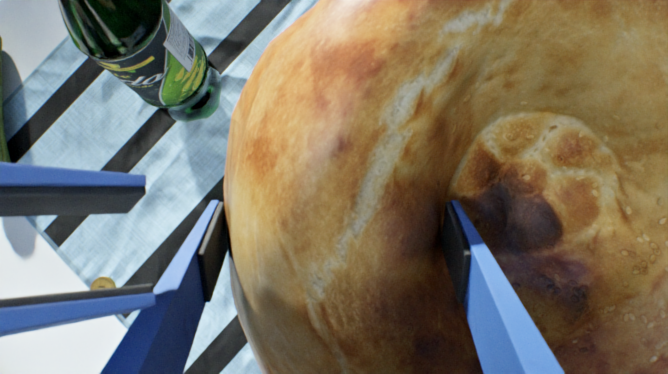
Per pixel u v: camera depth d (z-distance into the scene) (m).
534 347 0.113
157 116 0.472
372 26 0.142
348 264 0.157
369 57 0.142
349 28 0.144
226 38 0.479
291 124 0.147
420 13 0.142
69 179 0.105
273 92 0.152
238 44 0.477
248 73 0.471
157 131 0.470
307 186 0.148
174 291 0.132
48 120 0.483
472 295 0.149
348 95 0.143
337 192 0.149
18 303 0.095
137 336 0.117
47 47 0.499
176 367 0.132
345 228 0.153
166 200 0.457
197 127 0.466
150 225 0.454
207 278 0.157
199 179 0.457
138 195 0.113
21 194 0.100
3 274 0.461
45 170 0.103
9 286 0.458
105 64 0.329
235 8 0.484
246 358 0.425
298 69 0.148
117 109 0.478
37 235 0.464
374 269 0.160
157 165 0.464
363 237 0.156
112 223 0.458
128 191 0.112
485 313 0.136
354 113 0.143
